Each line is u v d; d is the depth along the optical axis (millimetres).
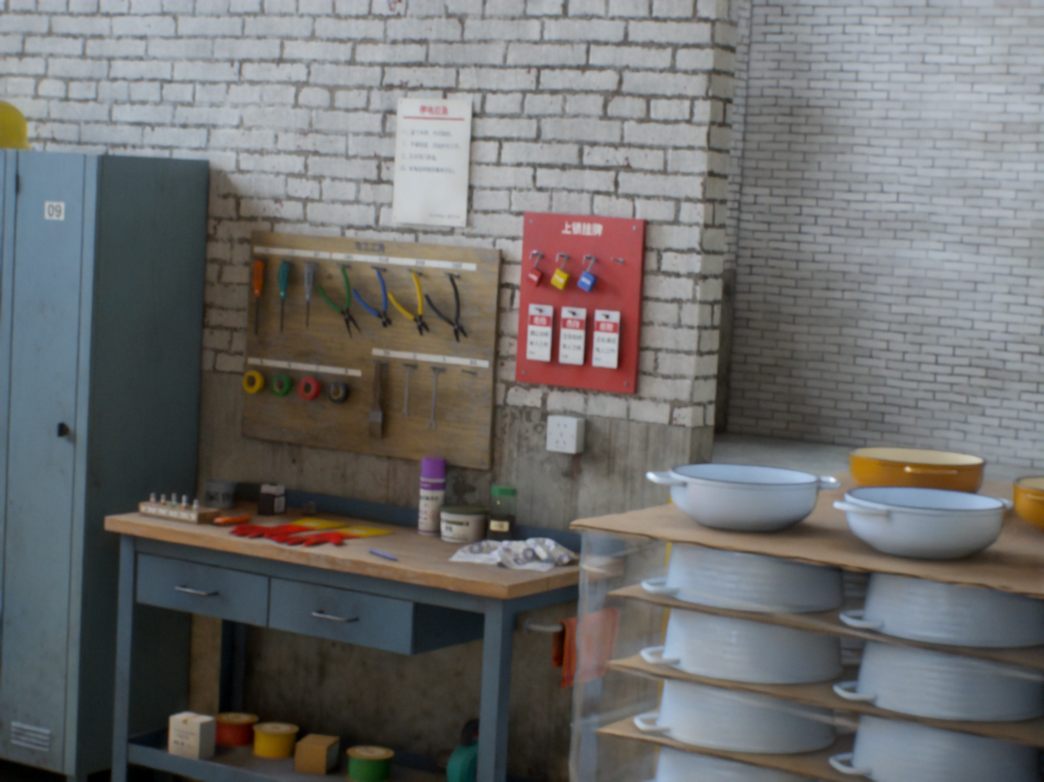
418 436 6139
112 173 6189
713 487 2936
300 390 6300
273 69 6382
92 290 6167
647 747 5809
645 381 5769
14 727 6402
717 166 5689
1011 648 2753
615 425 5820
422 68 6104
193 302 6509
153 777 6638
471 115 6024
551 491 5935
